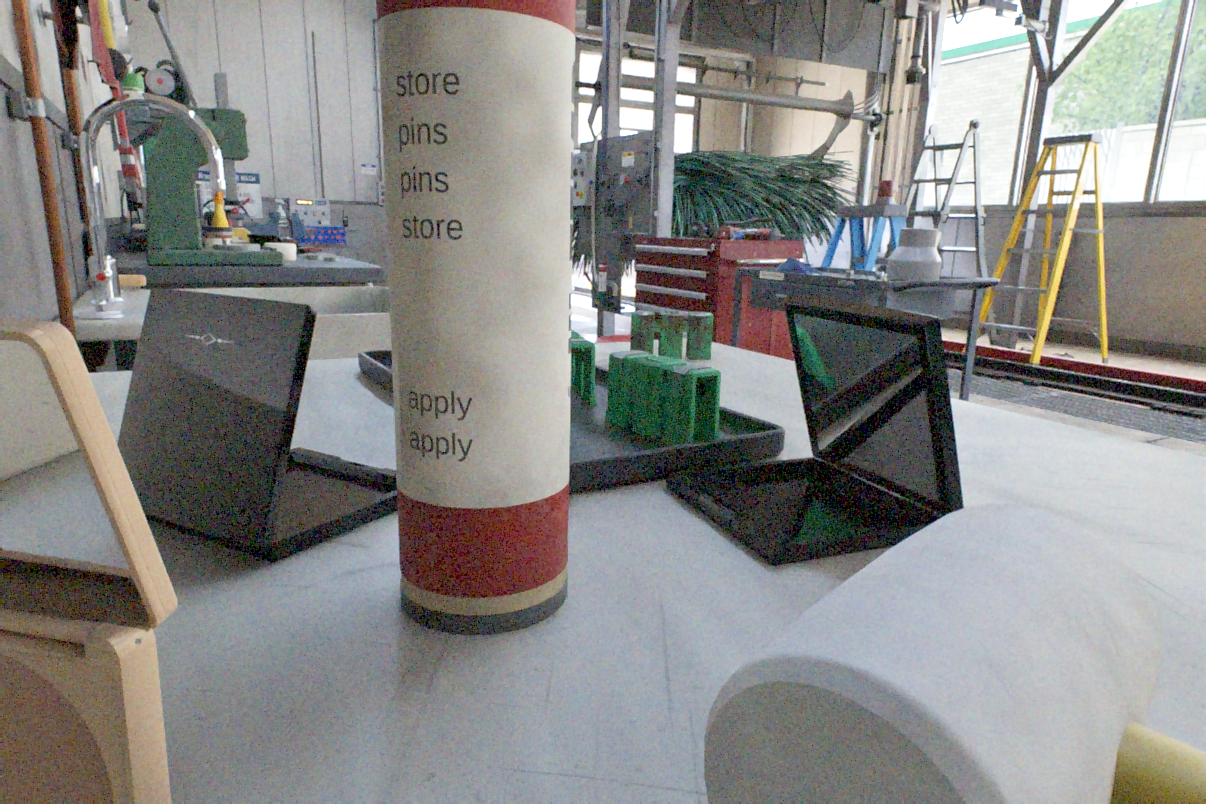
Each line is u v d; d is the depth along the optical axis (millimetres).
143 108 2507
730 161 7301
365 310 1853
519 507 223
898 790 111
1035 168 5967
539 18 198
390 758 176
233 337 280
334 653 217
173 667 209
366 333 1329
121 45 2557
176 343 296
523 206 205
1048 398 4899
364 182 8585
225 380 279
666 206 4764
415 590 233
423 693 199
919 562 152
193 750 178
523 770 173
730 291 3267
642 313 703
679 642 226
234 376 277
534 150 204
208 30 7618
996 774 107
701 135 10589
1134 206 6770
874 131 7871
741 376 634
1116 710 135
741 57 9258
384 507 314
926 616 130
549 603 238
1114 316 6977
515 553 225
